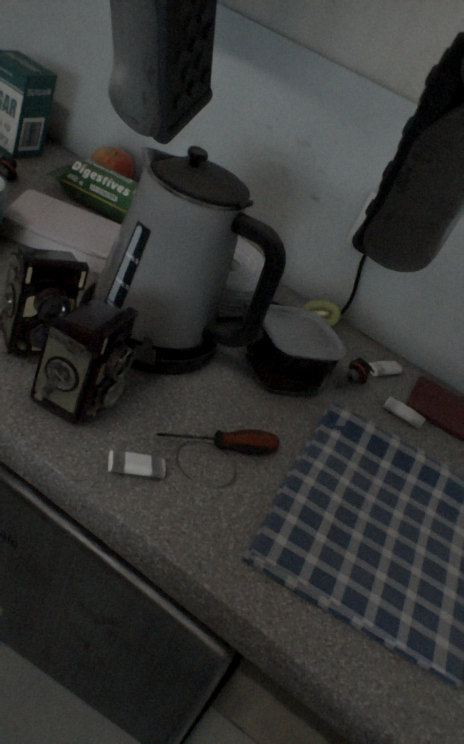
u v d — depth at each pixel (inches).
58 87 48.14
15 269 28.45
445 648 25.29
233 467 29.28
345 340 41.79
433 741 22.46
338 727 23.17
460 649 25.59
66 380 26.75
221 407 32.25
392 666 24.19
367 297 42.36
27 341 29.43
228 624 24.07
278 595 24.83
